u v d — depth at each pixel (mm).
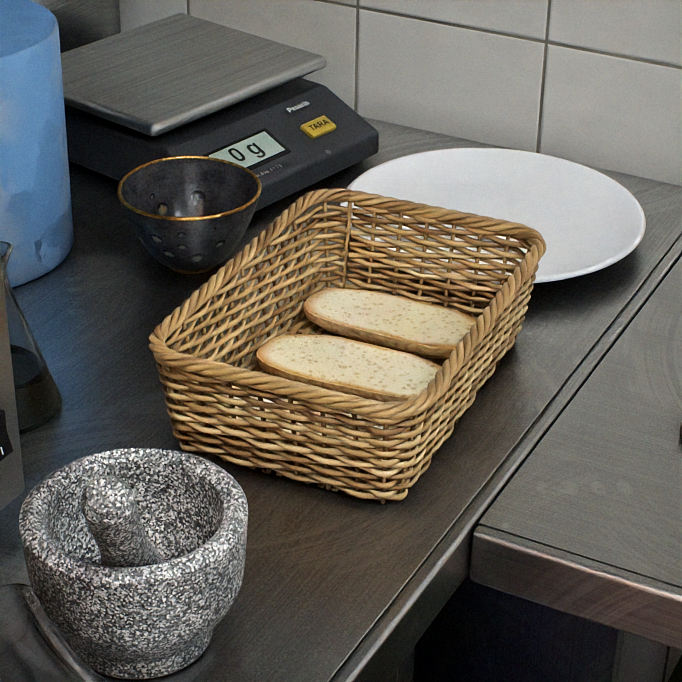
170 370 1081
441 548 1037
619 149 1549
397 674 1127
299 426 1059
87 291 1329
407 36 1604
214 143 1462
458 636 1891
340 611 982
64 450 1127
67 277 1350
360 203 1293
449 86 1606
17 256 1319
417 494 1089
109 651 896
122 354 1242
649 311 1316
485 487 1098
